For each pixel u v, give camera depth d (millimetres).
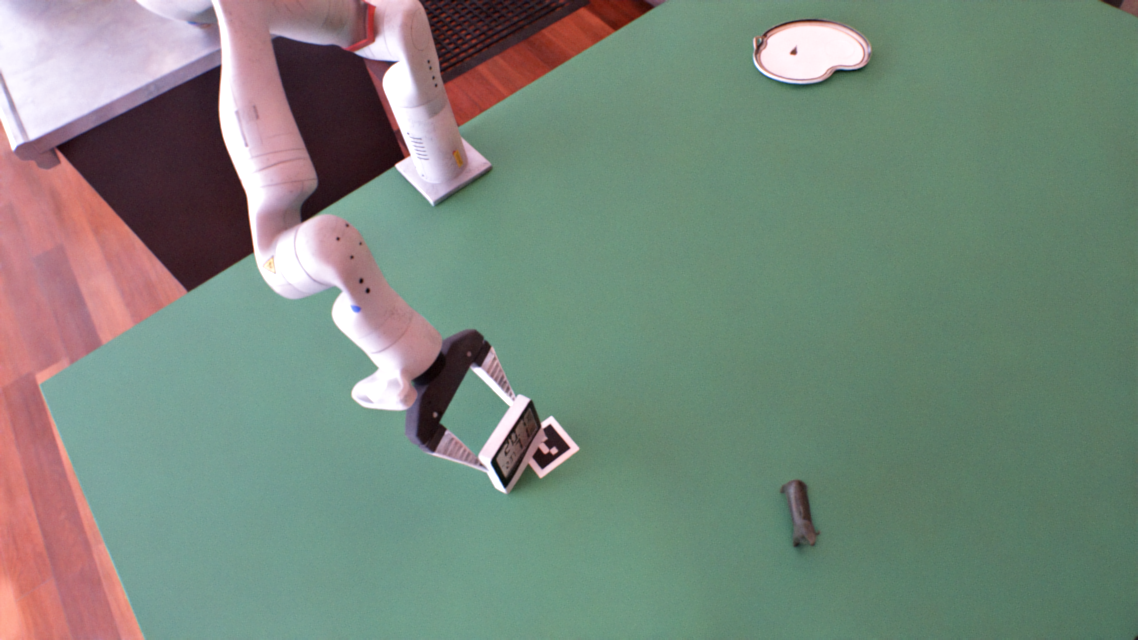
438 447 921
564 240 1277
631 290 1204
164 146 1925
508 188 1358
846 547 950
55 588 1961
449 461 1075
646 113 1426
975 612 892
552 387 1123
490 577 978
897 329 1113
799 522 937
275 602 990
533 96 1488
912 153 1299
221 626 981
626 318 1176
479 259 1274
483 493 1043
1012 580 907
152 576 1028
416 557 1003
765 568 947
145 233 2045
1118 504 942
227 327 1253
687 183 1317
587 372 1131
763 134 1363
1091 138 1274
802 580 934
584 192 1332
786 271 1192
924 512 963
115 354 1248
